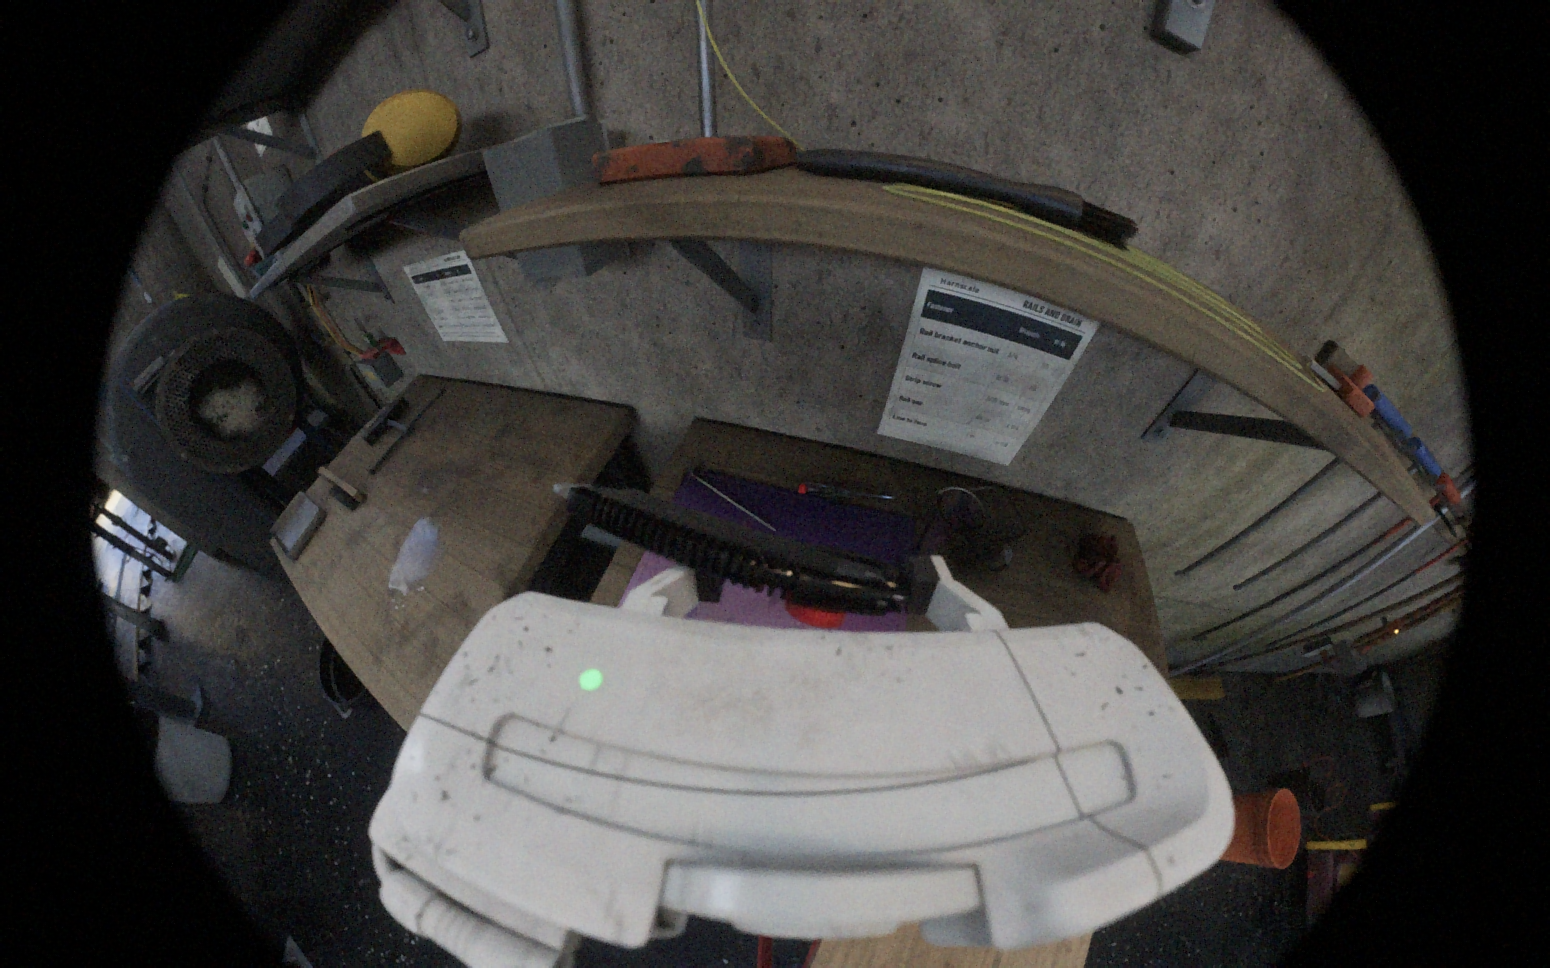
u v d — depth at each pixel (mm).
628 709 64
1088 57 119
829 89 211
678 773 55
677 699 68
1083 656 74
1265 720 726
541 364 599
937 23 143
